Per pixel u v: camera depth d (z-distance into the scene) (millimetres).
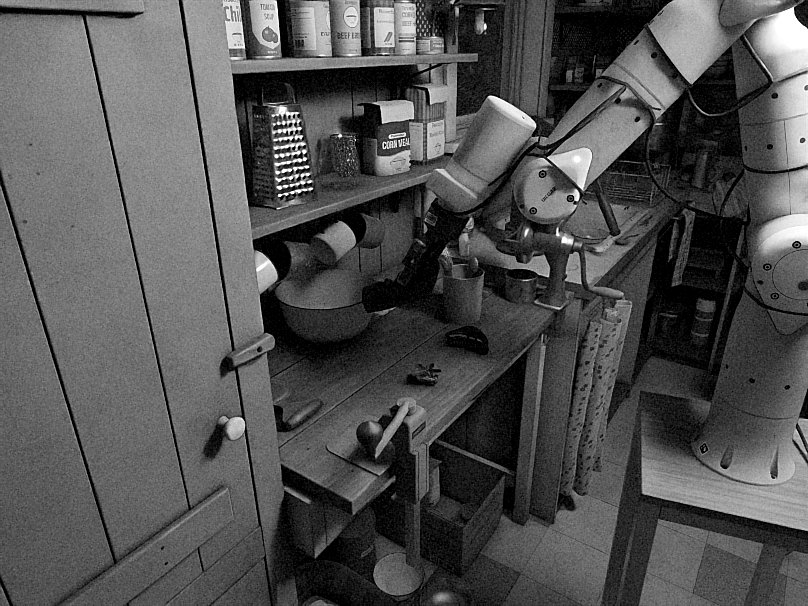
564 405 1778
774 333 847
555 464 1875
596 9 2274
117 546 694
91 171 569
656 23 776
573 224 2459
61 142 540
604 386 1756
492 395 1929
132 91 585
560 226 1422
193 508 778
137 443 684
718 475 952
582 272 1462
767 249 805
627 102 793
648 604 1684
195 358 727
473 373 1211
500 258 1807
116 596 695
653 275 2844
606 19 2940
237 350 773
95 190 577
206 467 784
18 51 496
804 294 801
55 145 537
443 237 1036
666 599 1699
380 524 1915
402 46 1327
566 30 2546
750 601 1258
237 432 772
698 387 2746
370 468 936
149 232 636
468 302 1396
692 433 1055
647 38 779
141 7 562
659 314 3009
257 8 974
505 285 1561
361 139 1557
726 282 2750
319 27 1067
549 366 1761
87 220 577
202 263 703
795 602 1685
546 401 1811
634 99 790
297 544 975
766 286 818
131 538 708
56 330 576
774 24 789
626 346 2589
